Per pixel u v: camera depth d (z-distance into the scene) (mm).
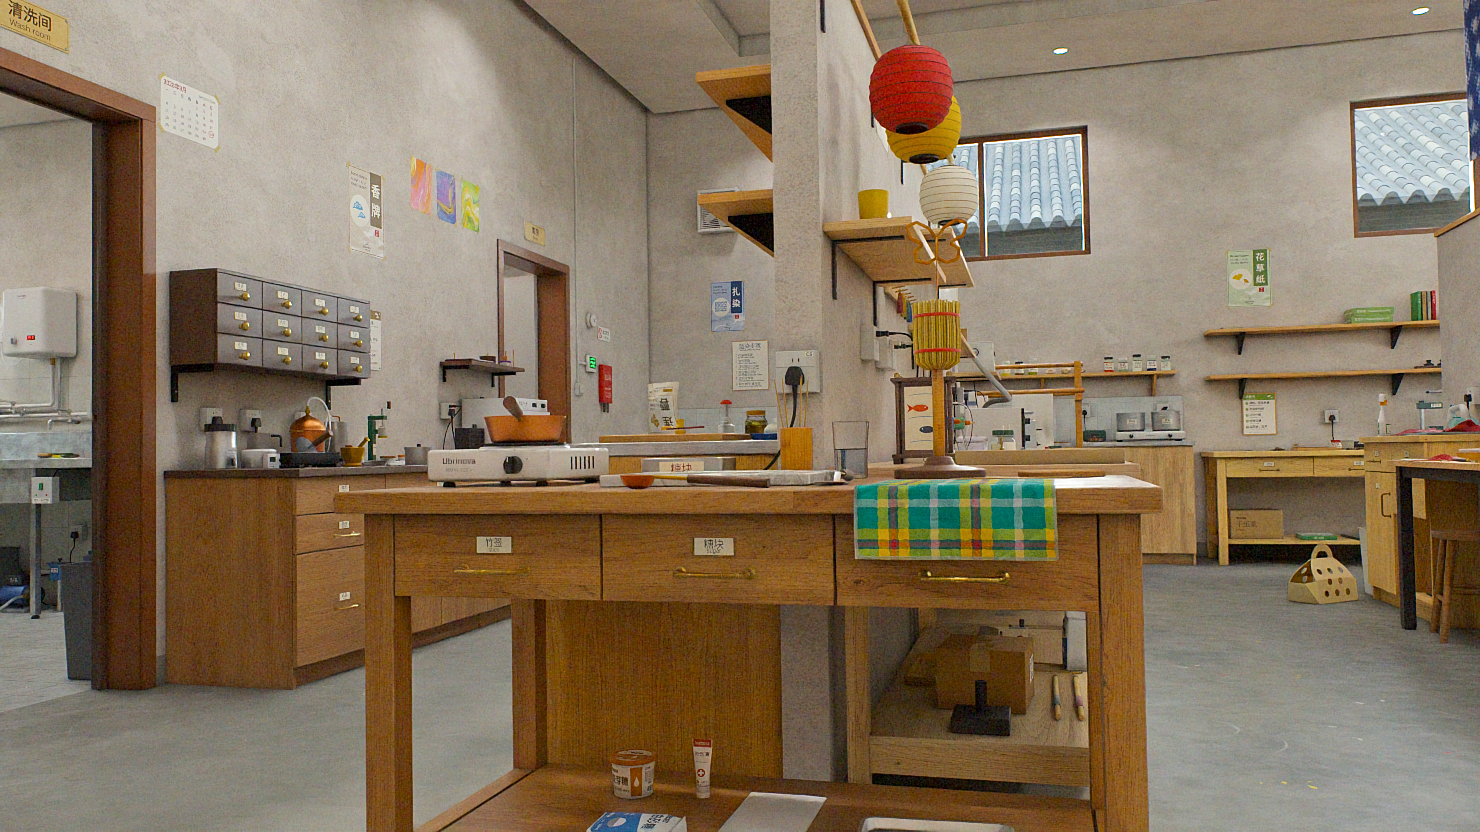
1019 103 8391
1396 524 5268
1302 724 3188
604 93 8340
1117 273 8166
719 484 1654
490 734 3225
